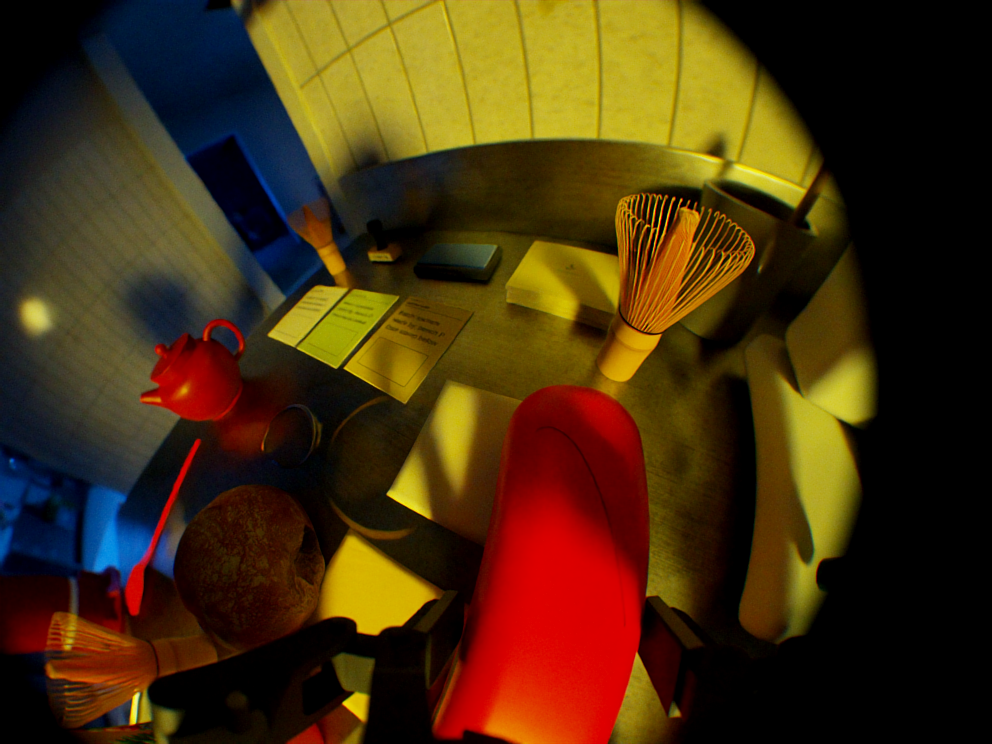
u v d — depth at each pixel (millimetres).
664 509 79
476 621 60
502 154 193
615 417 76
